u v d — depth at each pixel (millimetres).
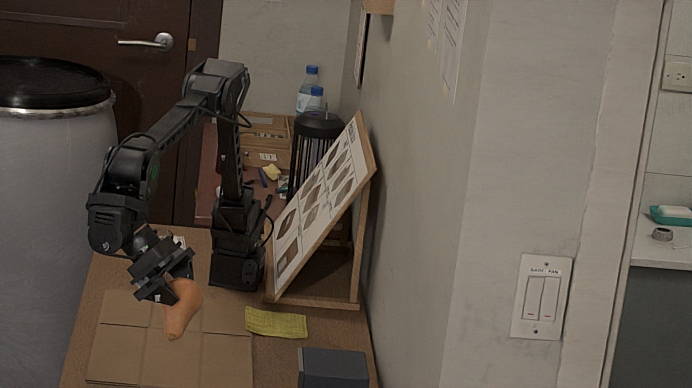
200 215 3718
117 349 2920
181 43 4463
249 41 4473
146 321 3061
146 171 2563
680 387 3900
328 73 4512
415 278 2645
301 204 3484
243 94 2981
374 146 3480
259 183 4003
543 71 2171
